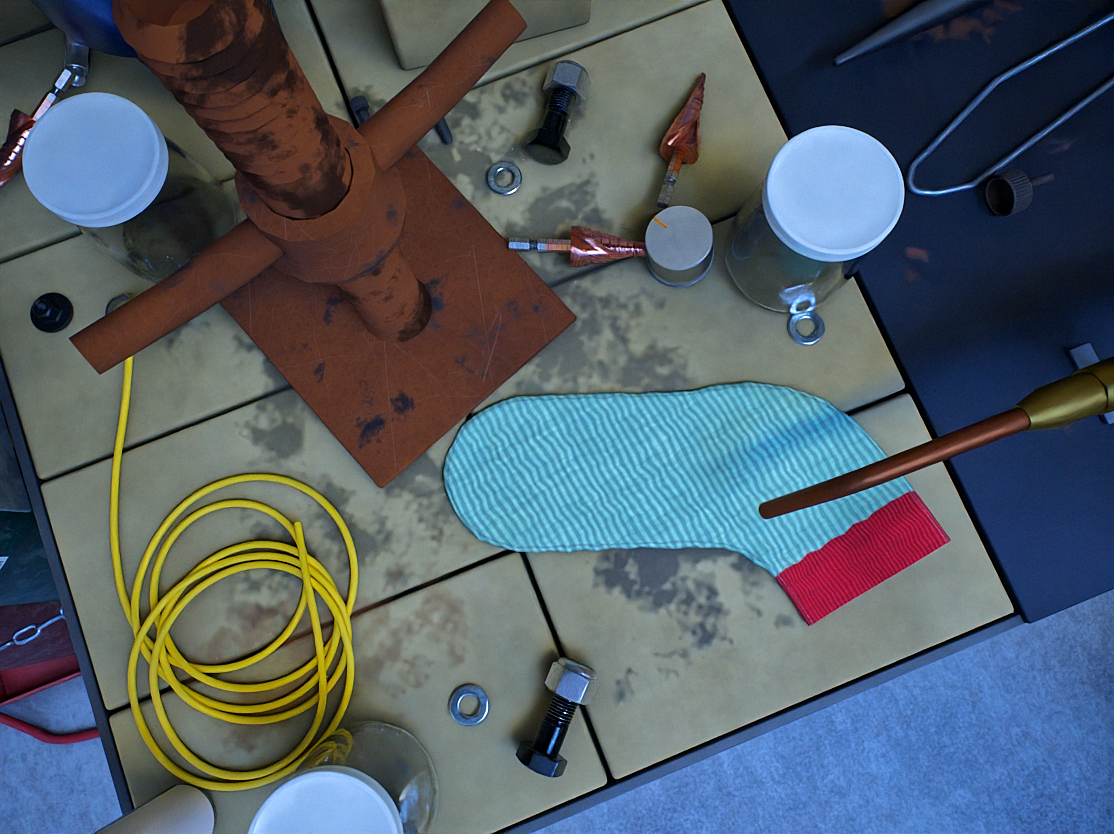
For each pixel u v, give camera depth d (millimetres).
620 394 432
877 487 414
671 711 410
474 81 299
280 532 426
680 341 441
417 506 428
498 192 453
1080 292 444
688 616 418
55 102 453
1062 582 419
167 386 440
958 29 469
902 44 468
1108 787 1202
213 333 444
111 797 1209
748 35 470
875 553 407
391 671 414
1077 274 445
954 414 433
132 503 429
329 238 283
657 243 422
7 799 1210
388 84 467
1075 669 1229
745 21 471
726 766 1210
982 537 428
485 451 428
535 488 424
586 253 432
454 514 427
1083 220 450
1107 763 1208
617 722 410
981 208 452
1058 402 336
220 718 406
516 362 433
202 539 426
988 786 1203
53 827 1203
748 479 424
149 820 354
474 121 462
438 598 420
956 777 1206
